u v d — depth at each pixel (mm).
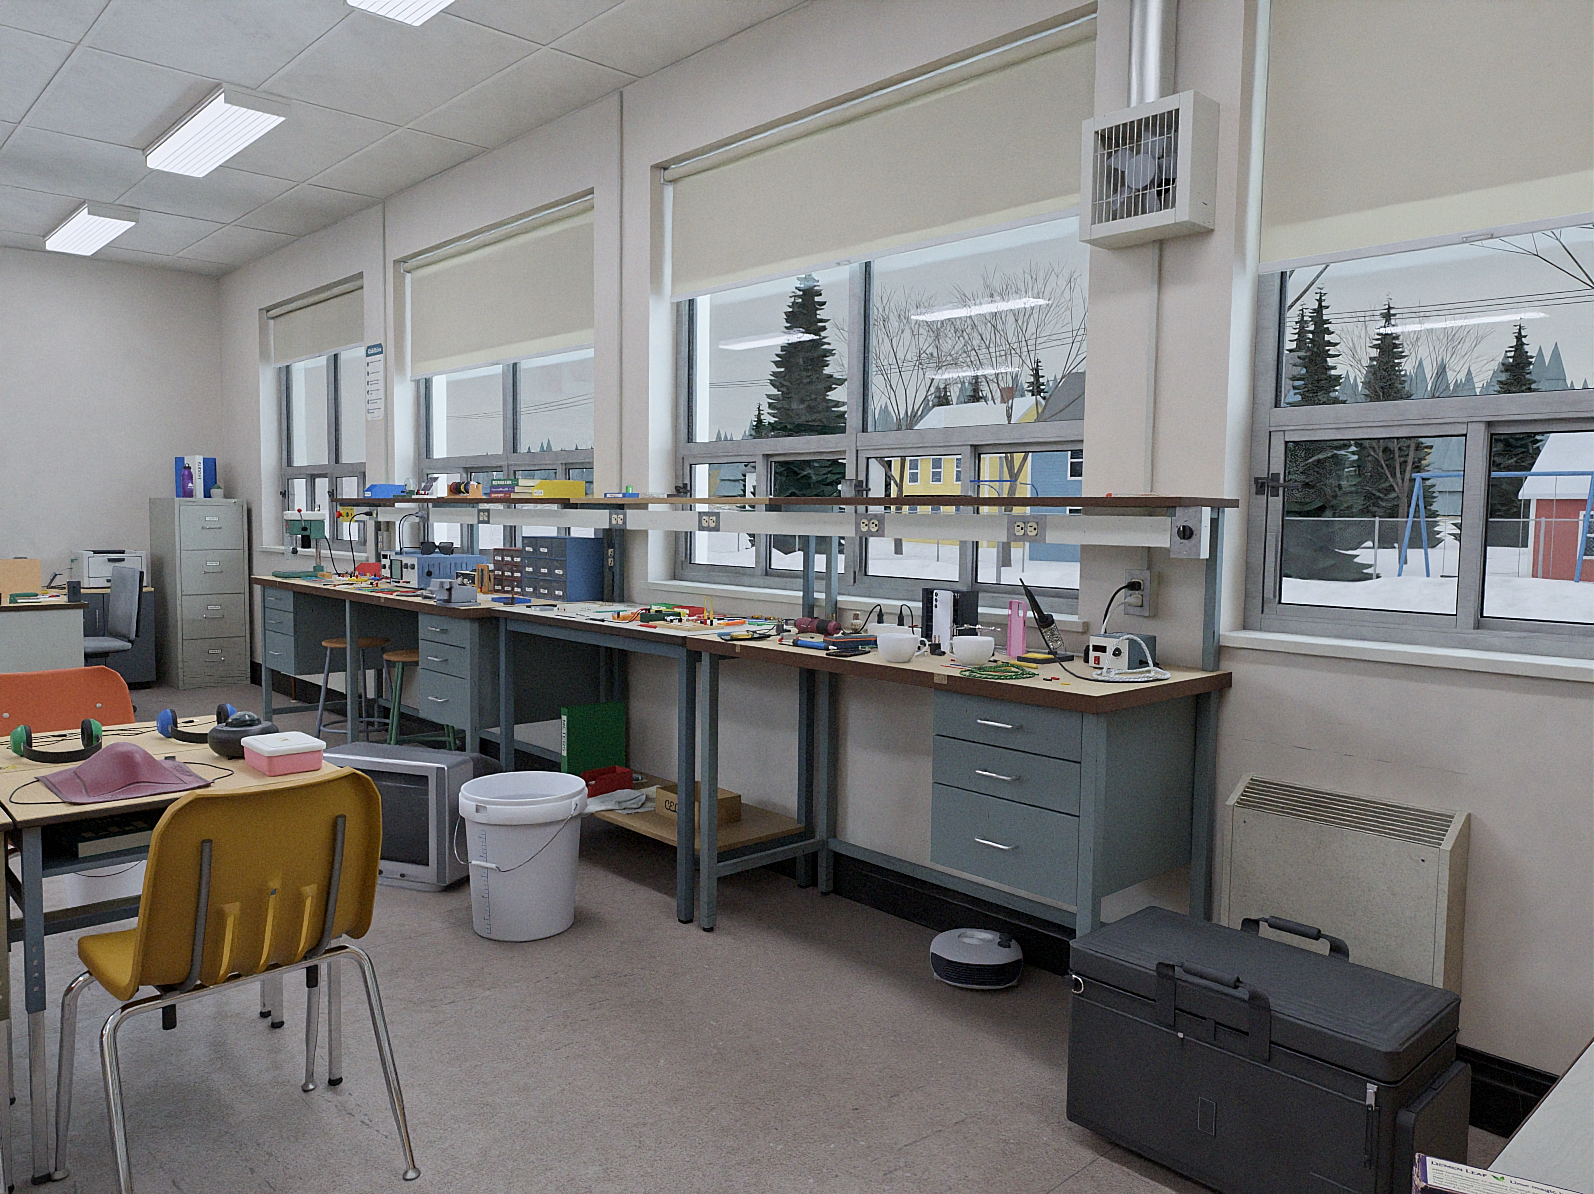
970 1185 2146
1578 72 2272
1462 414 2482
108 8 3853
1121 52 2909
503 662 4249
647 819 3854
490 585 5058
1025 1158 2239
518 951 3251
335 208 6384
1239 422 2783
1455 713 2396
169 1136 2278
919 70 3437
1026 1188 2140
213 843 1880
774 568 4233
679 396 4542
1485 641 2465
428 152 5357
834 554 3690
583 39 4051
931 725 3462
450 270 5869
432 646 4503
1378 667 2505
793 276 3962
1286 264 2699
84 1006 2862
